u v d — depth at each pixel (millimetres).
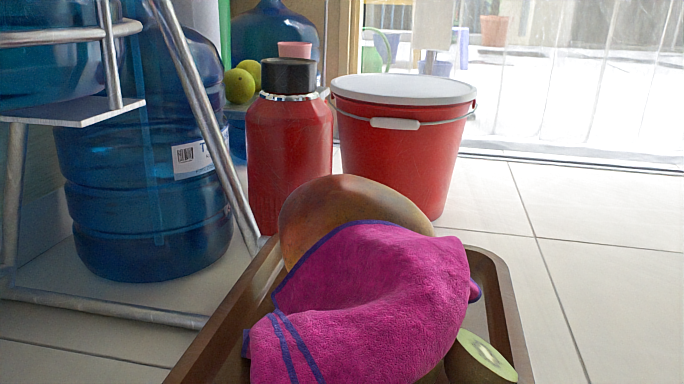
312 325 316
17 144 622
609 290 809
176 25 529
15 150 625
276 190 665
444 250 372
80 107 373
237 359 393
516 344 390
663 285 827
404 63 3542
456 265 365
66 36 319
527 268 870
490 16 4894
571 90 2665
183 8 910
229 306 427
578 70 3481
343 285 383
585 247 950
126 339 662
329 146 680
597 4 6097
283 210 435
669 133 1827
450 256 370
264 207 684
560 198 1185
